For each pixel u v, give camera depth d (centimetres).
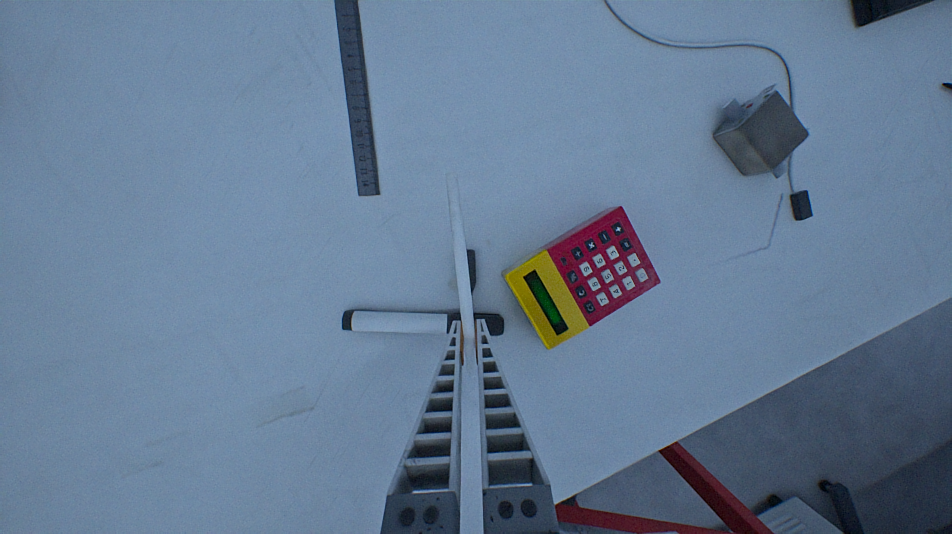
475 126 28.6
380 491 31.5
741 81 30.2
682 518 127.9
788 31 30.1
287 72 26.9
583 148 29.6
